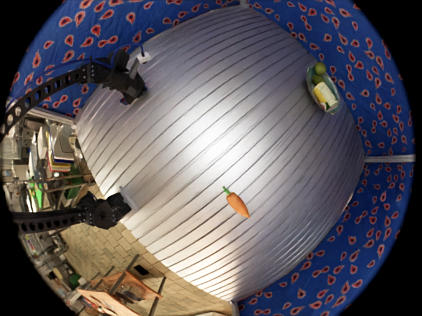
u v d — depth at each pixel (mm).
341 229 339
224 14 457
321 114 433
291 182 422
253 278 403
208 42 445
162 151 439
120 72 288
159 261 1228
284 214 417
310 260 363
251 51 443
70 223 147
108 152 428
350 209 367
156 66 441
